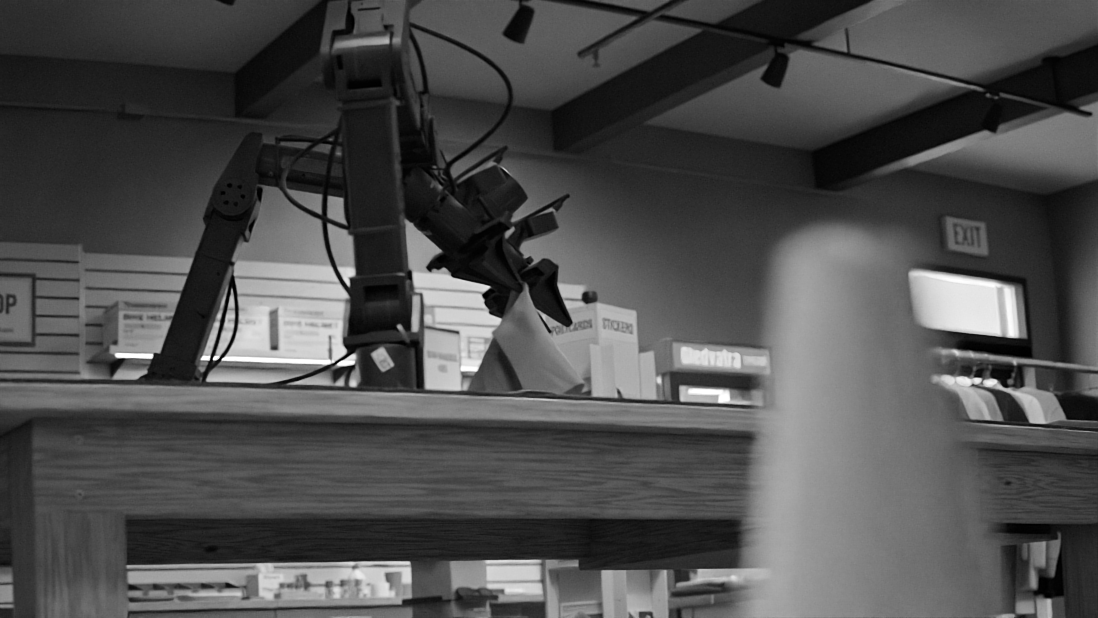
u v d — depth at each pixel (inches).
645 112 298.65
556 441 72.59
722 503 76.70
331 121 299.59
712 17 275.36
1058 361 388.61
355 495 67.89
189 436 64.59
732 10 272.24
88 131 277.10
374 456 68.38
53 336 272.30
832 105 323.60
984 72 303.23
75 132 275.96
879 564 11.96
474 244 81.87
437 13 269.14
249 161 88.40
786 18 262.56
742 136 343.25
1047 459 87.43
